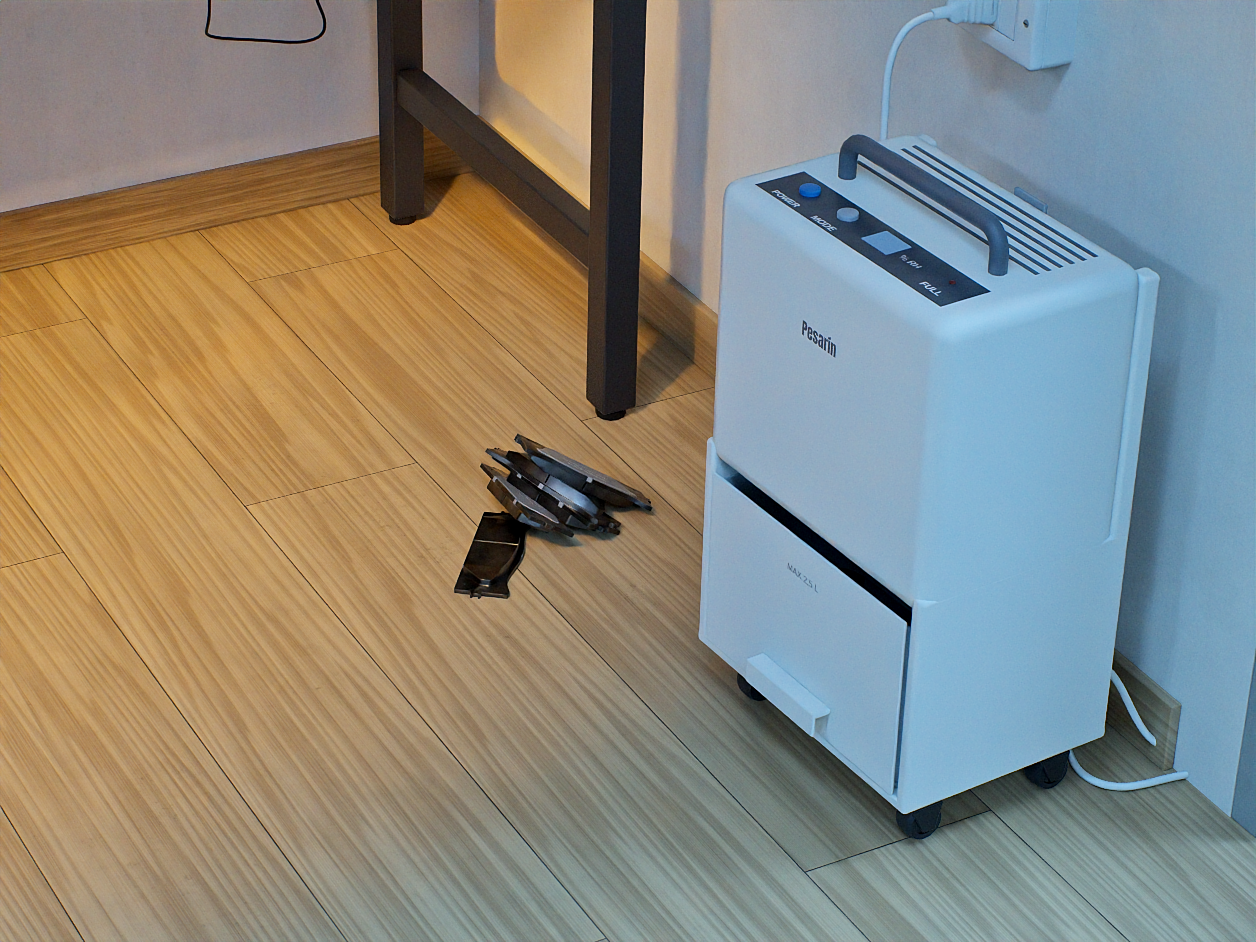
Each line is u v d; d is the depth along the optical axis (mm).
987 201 2587
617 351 3259
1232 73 2496
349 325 3474
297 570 3046
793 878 2654
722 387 2699
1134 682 2801
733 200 2607
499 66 3710
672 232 3417
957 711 2611
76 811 2711
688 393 3360
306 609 2988
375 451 3242
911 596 2536
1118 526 2618
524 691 2880
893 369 2470
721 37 3219
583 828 2706
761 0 3129
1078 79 2683
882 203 2581
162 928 2579
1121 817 2736
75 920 2585
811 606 2666
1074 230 2741
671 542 3104
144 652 2920
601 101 3123
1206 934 2601
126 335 3444
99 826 2694
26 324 3460
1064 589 2616
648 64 3375
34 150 3525
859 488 2557
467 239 3660
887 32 2935
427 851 2674
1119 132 2649
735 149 3248
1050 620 2624
